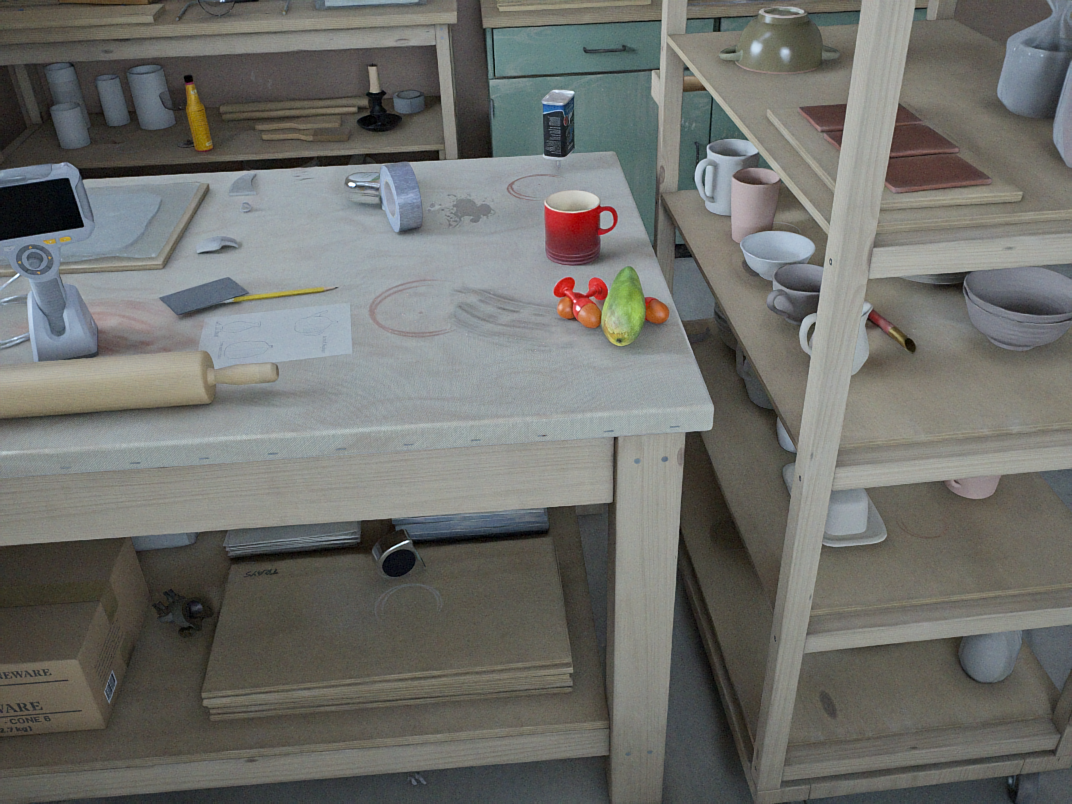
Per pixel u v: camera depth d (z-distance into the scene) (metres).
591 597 2.150
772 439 1.771
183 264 1.603
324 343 1.381
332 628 1.703
